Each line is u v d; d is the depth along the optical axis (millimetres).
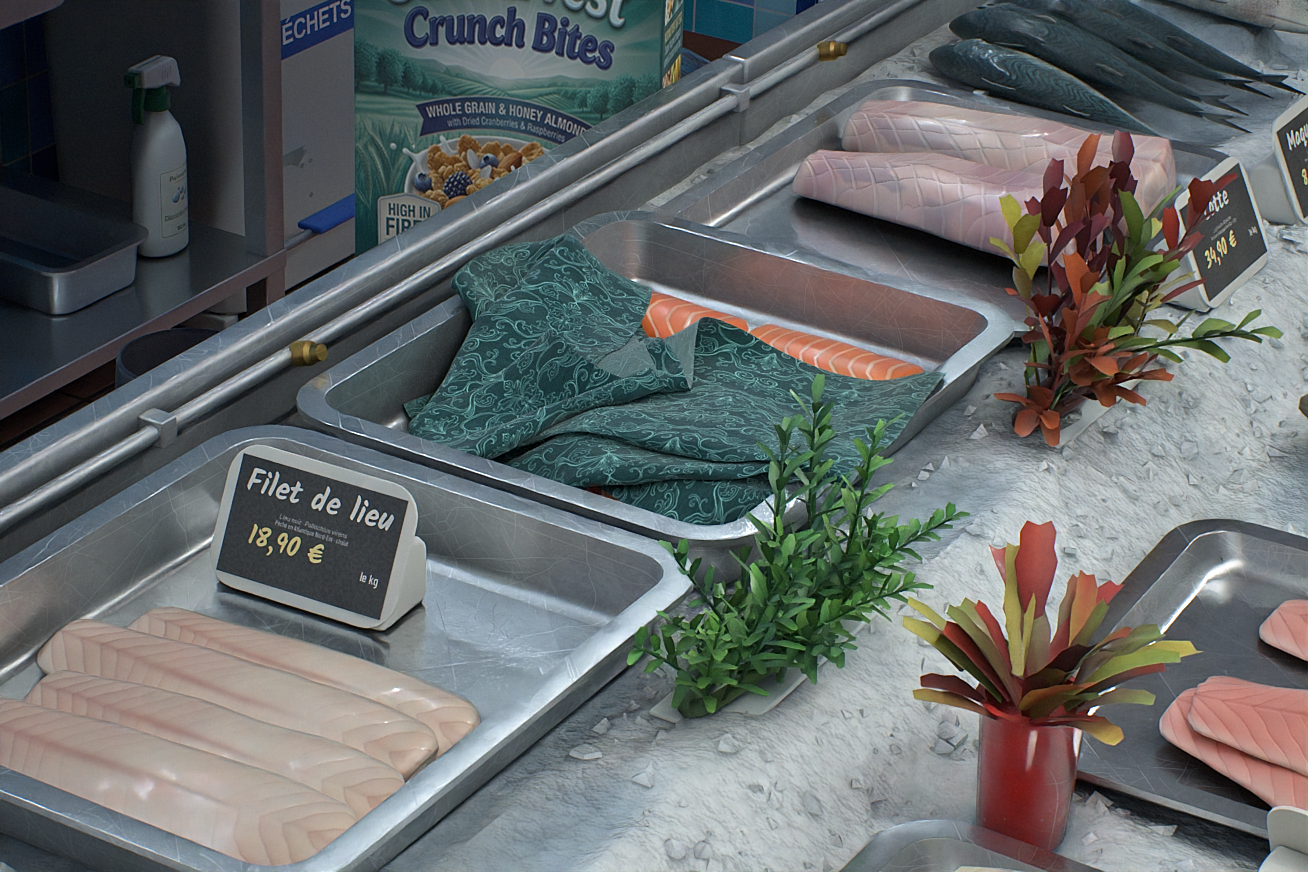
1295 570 1592
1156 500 1650
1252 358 1791
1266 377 1784
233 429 1602
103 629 1412
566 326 1662
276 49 3809
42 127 4296
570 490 1498
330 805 1280
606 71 1971
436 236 1722
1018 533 1569
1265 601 1579
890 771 1411
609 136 1861
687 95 1930
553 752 1369
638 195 1907
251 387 1606
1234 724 1432
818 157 1913
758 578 1353
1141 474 1661
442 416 1612
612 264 1795
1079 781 1427
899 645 1473
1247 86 2115
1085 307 1612
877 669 1456
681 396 1606
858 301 1736
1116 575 1583
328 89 4160
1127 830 1383
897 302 1724
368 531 1449
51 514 1490
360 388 1608
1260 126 2071
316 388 1585
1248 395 1753
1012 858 1335
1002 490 1601
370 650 1435
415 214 2045
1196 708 1444
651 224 1792
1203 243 1808
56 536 1439
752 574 1369
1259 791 1406
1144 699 1329
